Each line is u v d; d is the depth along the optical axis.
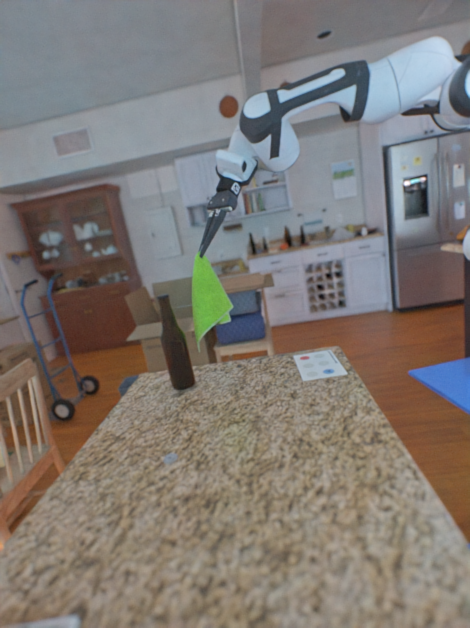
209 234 0.802
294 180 4.192
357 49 3.233
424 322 3.379
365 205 4.191
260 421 0.624
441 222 3.442
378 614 0.299
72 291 4.297
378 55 3.234
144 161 3.855
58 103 3.284
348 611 0.306
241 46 2.290
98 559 0.404
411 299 3.670
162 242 4.402
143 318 2.496
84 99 3.302
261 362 0.888
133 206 4.407
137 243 4.532
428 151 3.279
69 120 3.573
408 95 0.657
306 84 0.665
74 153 3.646
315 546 0.371
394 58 0.645
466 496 1.405
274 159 0.768
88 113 3.542
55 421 2.741
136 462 0.573
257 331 2.353
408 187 3.373
